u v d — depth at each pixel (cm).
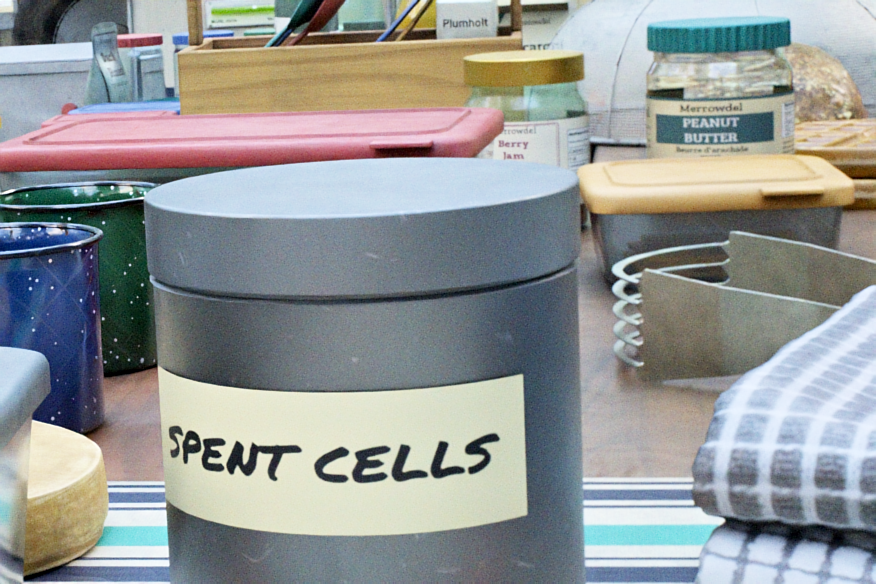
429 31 181.2
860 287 107.5
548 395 67.6
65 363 96.4
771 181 122.5
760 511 63.6
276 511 66.9
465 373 65.8
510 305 66.2
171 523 71.1
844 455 62.1
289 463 66.4
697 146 142.5
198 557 69.4
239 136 124.0
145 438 96.8
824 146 150.4
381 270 64.8
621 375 103.7
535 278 66.9
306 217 65.0
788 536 64.2
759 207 121.5
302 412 66.0
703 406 96.9
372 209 65.3
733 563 64.1
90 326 97.5
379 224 64.6
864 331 72.0
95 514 79.7
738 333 99.4
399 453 65.7
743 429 63.9
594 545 77.3
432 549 66.3
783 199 121.3
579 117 144.9
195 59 170.3
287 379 66.1
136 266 109.6
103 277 108.8
